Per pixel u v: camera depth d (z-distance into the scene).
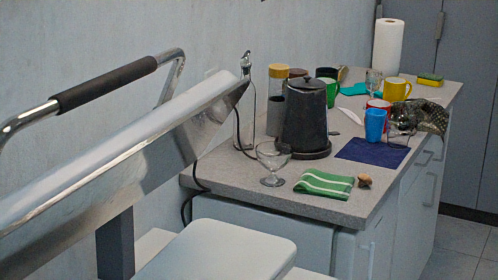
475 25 3.424
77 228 1.280
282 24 2.594
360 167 2.170
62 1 1.507
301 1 2.716
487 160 3.613
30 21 1.433
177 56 1.364
